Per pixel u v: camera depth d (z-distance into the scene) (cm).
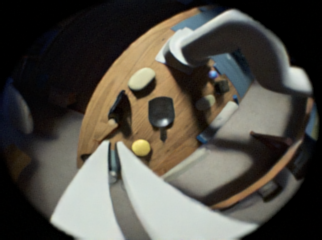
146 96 28.4
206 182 34.1
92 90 90.8
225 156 34.8
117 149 5.1
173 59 18.6
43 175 19.0
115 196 39.5
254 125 28.6
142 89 26.9
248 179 19.6
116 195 40.6
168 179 44.1
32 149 23.2
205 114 37.3
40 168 20.5
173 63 21.0
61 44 33.1
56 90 55.8
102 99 25.7
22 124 16.3
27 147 20.1
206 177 35.9
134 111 30.4
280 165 6.3
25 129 18.5
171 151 46.0
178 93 29.9
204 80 28.6
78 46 48.7
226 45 6.7
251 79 30.5
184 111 34.4
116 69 21.5
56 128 53.5
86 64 69.4
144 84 23.5
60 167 33.0
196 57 15.4
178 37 13.2
